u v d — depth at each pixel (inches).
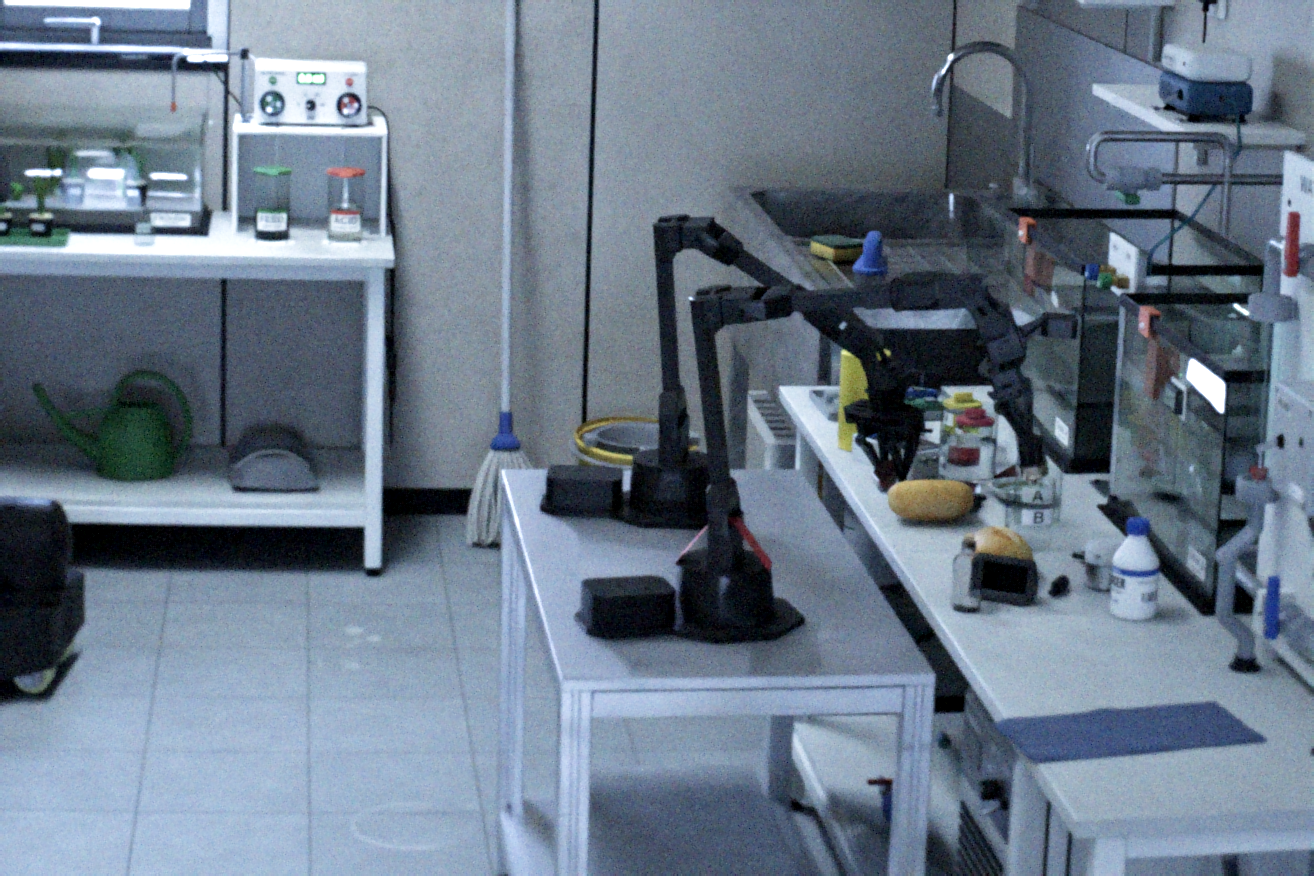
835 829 178.37
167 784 194.63
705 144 267.51
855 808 180.01
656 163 266.89
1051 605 148.32
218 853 183.11
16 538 211.01
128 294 259.62
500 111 263.88
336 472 254.66
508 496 173.94
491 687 219.35
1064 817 120.20
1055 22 233.59
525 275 265.84
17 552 211.03
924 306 147.94
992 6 256.00
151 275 240.03
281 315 262.27
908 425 167.87
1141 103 185.37
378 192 259.94
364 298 260.91
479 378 266.07
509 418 258.35
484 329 265.69
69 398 259.61
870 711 143.60
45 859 179.72
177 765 198.40
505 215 259.89
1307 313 135.44
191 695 213.13
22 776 193.88
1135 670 138.16
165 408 261.26
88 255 237.69
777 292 148.91
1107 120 217.26
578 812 141.32
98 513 241.25
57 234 242.89
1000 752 147.78
